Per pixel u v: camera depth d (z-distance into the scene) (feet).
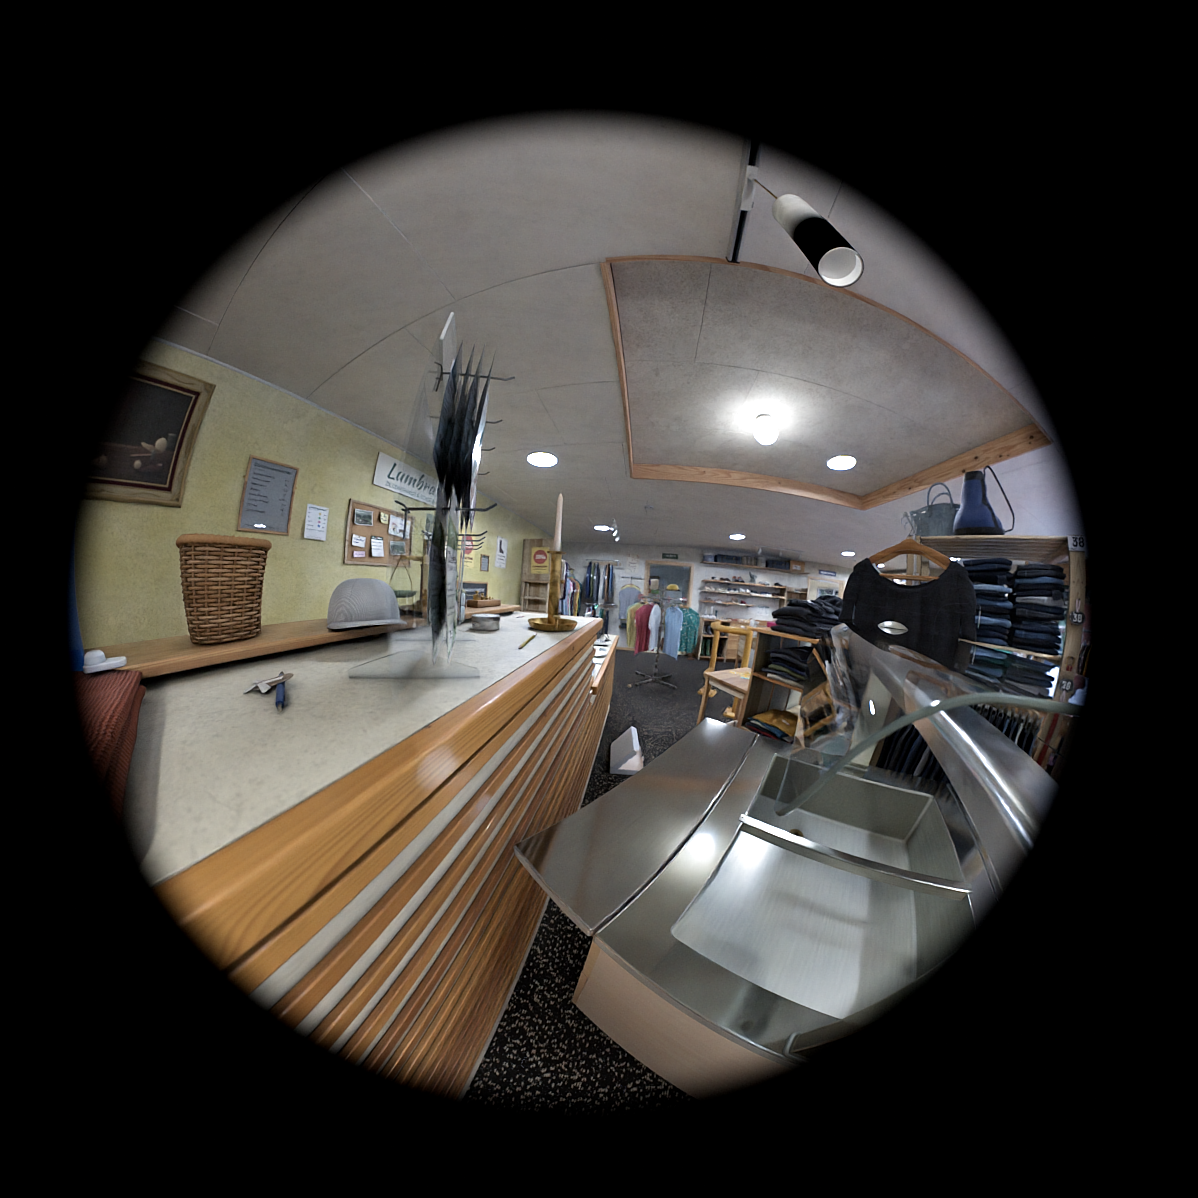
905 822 0.861
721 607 17.625
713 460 6.247
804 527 8.864
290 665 0.868
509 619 3.203
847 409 2.683
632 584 18.372
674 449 6.057
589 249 1.129
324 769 0.387
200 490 1.307
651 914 0.723
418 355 2.427
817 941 0.477
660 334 2.537
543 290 1.661
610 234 0.941
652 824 1.329
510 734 1.209
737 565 16.502
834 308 1.097
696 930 0.837
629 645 12.192
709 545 16.127
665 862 1.042
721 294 1.610
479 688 1.028
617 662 15.930
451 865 0.709
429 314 1.760
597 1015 0.628
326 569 3.924
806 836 1.354
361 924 0.270
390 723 0.653
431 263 1.066
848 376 2.004
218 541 0.552
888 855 0.779
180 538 0.384
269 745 0.371
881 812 1.073
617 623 19.415
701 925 0.865
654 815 1.408
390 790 0.428
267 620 2.776
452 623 0.794
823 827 1.379
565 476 7.547
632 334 2.619
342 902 0.250
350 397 2.893
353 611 1.380
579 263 1.305
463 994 0.460
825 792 1.534
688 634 11.648
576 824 1.337
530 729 1.548
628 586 18.221
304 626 1.266
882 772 1.257
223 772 0.218
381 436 4.447
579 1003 0.801
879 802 1.117
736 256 0.880
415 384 3.055
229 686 0.510
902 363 1.166
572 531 15.794
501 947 0.918
